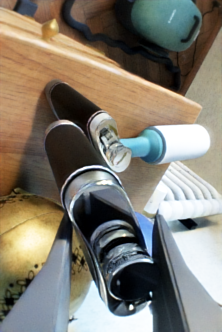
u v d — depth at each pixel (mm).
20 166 359
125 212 120
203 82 1779
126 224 122
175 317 101
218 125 1711
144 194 555
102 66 353
